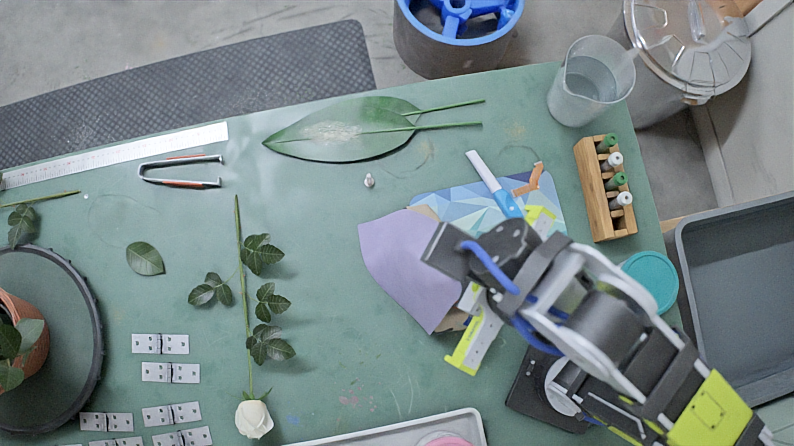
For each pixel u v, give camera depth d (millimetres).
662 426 428
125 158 961
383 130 967
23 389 853
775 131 1515
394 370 904
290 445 858
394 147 958
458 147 973
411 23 1667
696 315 1053
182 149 966
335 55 1954
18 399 849
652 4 1481
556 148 975
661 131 1933
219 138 969
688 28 1462
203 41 1971
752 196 1689
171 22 1985
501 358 909
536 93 994
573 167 970
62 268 892
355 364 905
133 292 920
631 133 983
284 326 914
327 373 901
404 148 971
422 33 1667
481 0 1815
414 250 798
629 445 883
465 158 969
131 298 918
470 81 996
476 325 582
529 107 988
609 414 647
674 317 923
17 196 947
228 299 906
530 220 600
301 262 934
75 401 852
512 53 1976
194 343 906
